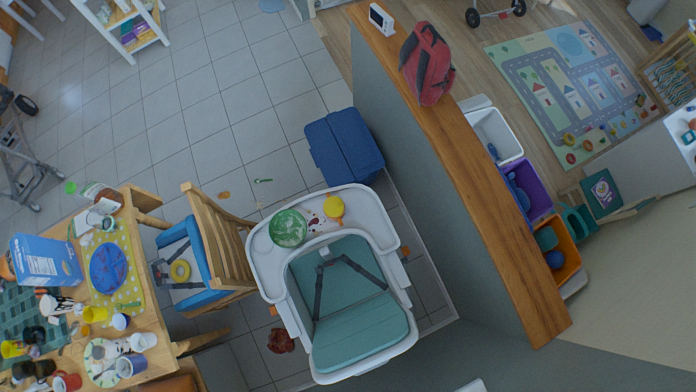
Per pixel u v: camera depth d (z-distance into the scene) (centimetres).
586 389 49.6
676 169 118.2
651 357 44.7
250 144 198.3
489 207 90.7
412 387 99.1
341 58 215.4
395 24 110.4
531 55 215.2
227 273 104.8
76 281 99.3
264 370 161.0
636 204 144.0
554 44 219.4
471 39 220.0
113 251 104.9
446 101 100.6
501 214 90.0
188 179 192.9
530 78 209.0
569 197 175.3
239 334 166.7
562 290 99.1
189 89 212.4
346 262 116.7
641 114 199.7
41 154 203.3
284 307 98.8
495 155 132.5
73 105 215.3
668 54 223.2
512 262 86.1
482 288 110.5
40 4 267.8
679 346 41.5
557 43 219.6
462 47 217.6
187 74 216.7
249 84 211.3
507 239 88.0
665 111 200.3
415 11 228.3
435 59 76.7
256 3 235.3
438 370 103.6
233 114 204.9
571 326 79.8
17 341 86.9
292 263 120.8
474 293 121.5
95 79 221.7
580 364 59.2
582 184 160.2
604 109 202.2
